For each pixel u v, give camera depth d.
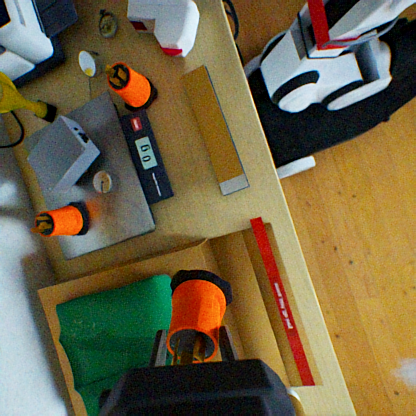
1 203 0.503
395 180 1.084
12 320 0.459
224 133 0.398
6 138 0.559
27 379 0.456
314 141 1.010
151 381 0.135
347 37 0.513
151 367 0.145
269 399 0.129
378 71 0.791
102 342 0.409
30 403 0.450
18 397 0.436
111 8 0.456
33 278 0.517
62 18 0.436
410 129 1.053
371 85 0.799
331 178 1.156
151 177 0.439
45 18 0.446
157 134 0.454
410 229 1.086
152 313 0.351
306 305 0.405
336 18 0.505
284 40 0.585
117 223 0.451
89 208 0.466
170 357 0.357
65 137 0.400
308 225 1.205
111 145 0.439
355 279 1.167
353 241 1.154
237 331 0.443
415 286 1.102
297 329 0.411
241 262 0.428
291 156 1.002
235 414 0.118
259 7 1.177
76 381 0.477
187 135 0.437
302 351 0.411
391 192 1.092
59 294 0.472
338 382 0.403
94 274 0.443
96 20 0.468
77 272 0.540
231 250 0.431
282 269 0.409
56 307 0.452
